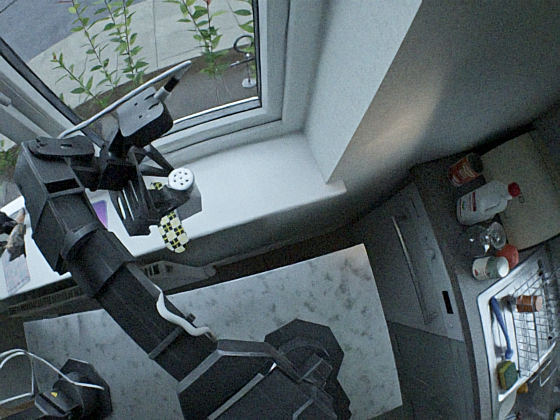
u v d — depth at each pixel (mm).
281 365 173
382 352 552
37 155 156
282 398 166
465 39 198
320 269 604
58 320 570
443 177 678
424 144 541
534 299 488
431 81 284
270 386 171
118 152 227
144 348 164
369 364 545
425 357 923
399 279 1022
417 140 503
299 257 1533
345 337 564
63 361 540
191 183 342
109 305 164
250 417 163
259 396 169
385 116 364
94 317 575
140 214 242
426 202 680
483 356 543
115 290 166
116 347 558
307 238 1517
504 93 343
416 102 337
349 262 607
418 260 842
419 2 152
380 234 1105
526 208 539
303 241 1555
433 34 193
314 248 1544
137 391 530
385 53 238
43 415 329
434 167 685
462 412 635
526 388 565
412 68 251
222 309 584
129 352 556
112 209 622
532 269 602
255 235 1001
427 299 827
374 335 563
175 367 166
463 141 599
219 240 886
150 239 602
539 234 507
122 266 168
